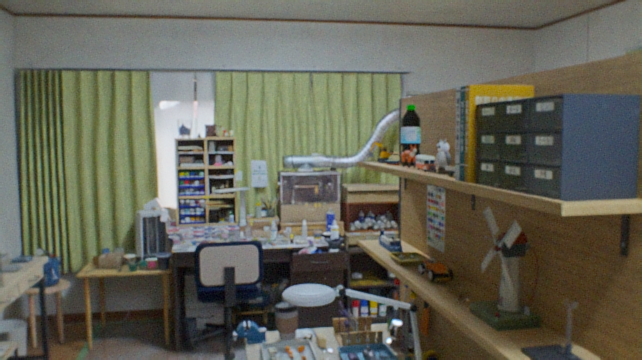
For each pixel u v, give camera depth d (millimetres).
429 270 1500
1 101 3820
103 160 4185
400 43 4607
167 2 3825
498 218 1351
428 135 1804
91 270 3734
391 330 1920
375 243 2048
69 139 4132
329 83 4468
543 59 4713
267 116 4401
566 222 1078
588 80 1001
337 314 3869
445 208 1678
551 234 1129
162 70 4289
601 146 860
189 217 4102
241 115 4382
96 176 4208
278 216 4291
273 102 4413
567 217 1074
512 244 1170
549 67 4628
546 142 890
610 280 953
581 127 851
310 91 4569
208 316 4105
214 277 3515
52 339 3916
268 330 4109
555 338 1082
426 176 1363
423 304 1807
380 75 4539
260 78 4366
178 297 3802
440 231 1720
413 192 1960
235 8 4039
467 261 1531
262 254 3582
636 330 891
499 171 1047
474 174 1154
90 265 3906
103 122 4187
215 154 4187
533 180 952
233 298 3543
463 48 4709
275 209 4490
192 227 4035
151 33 4251
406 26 4604
